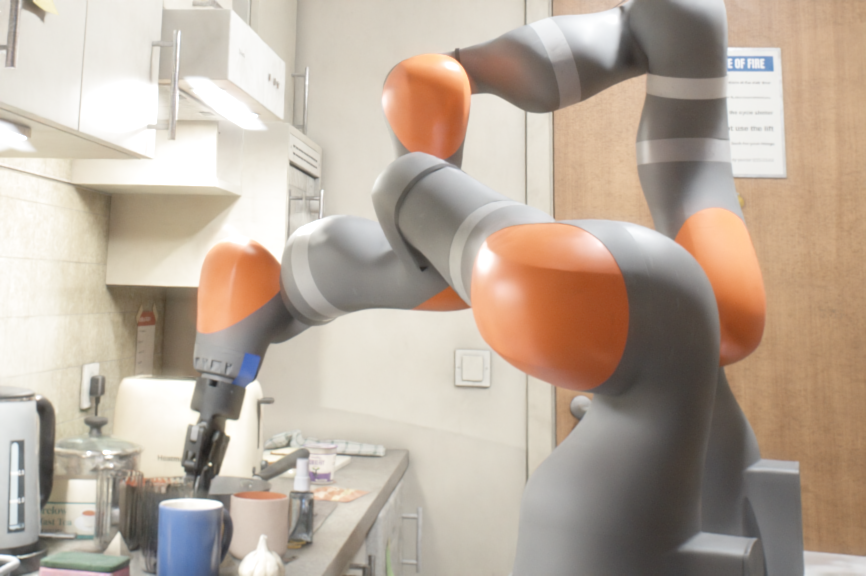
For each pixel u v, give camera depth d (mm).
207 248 2731
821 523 2913
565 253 1246
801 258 3041
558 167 3162
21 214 2276
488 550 2993
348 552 1960
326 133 3256
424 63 1879
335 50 3299
